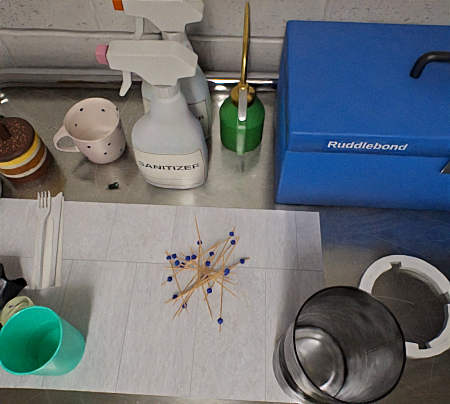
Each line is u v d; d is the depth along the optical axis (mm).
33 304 534
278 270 588
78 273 586
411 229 622
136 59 436
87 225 624
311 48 549
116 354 532
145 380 516
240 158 689
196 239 612
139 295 570
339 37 559
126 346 537
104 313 558
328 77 522
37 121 728
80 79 738
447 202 611
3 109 742
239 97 584
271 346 537
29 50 751
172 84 467
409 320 555
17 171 630
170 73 452
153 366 524
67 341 468
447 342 529
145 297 569
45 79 740
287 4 641
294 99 503
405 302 567
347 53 544
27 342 504
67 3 658
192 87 589
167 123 518
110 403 504
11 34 720
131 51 434
